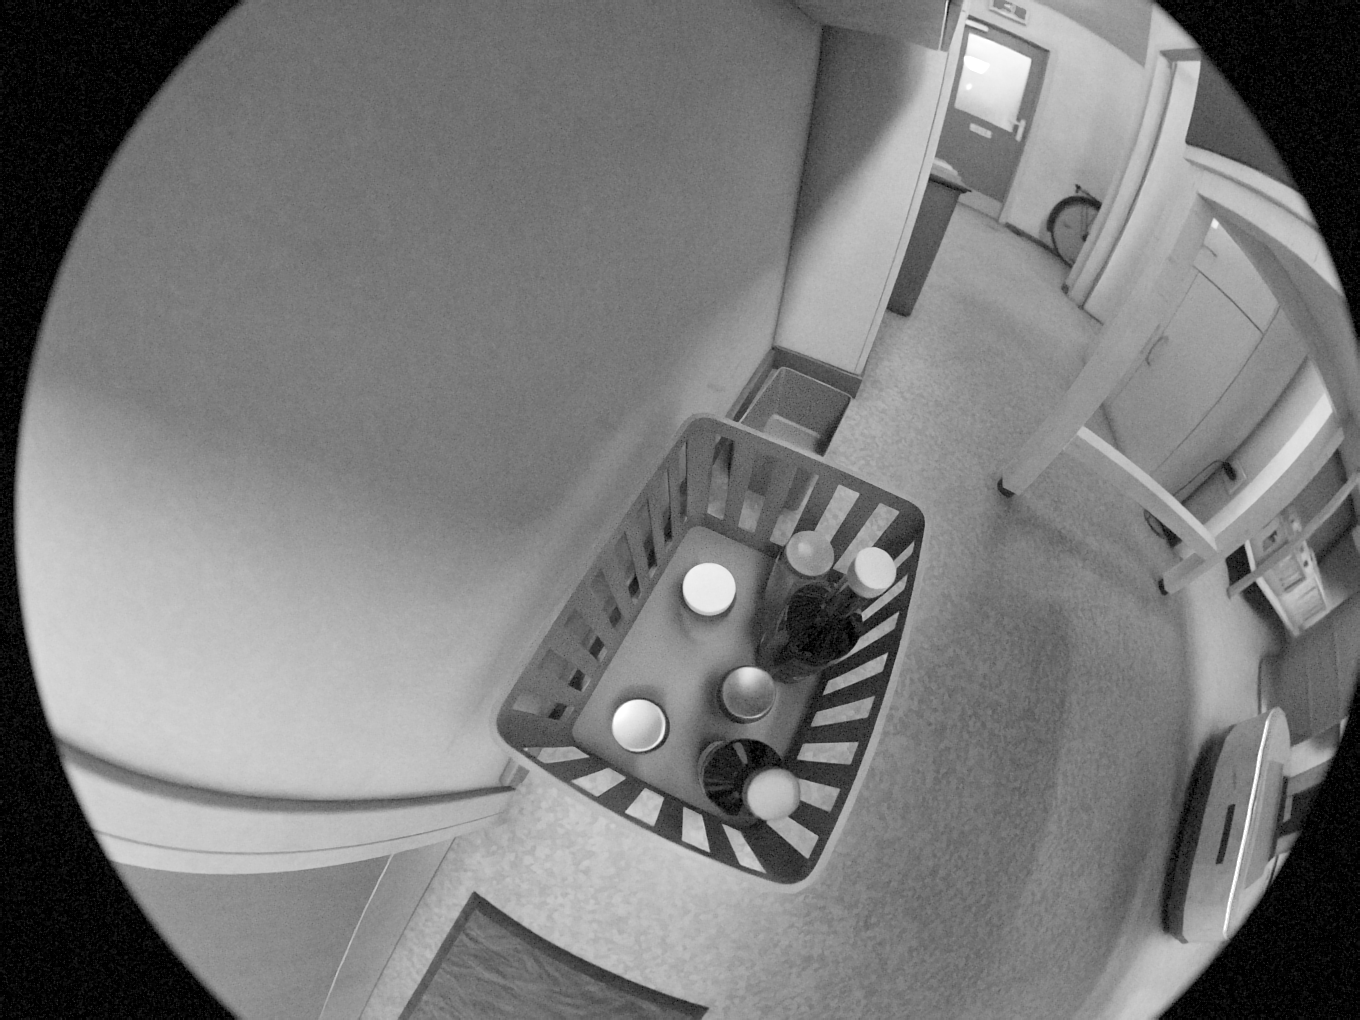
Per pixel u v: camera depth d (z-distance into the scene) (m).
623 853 0.389
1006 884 0.318
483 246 0.147
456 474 0.200
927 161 0.393
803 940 0.317
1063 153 1.517
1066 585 0.596
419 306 0.134
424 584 0.203
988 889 0.321
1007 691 0.497
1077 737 0.434
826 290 0.667
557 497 0.312
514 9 0.066
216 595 0.076
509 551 0.277
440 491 0.193
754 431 0.435
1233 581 0.570
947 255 1.495
